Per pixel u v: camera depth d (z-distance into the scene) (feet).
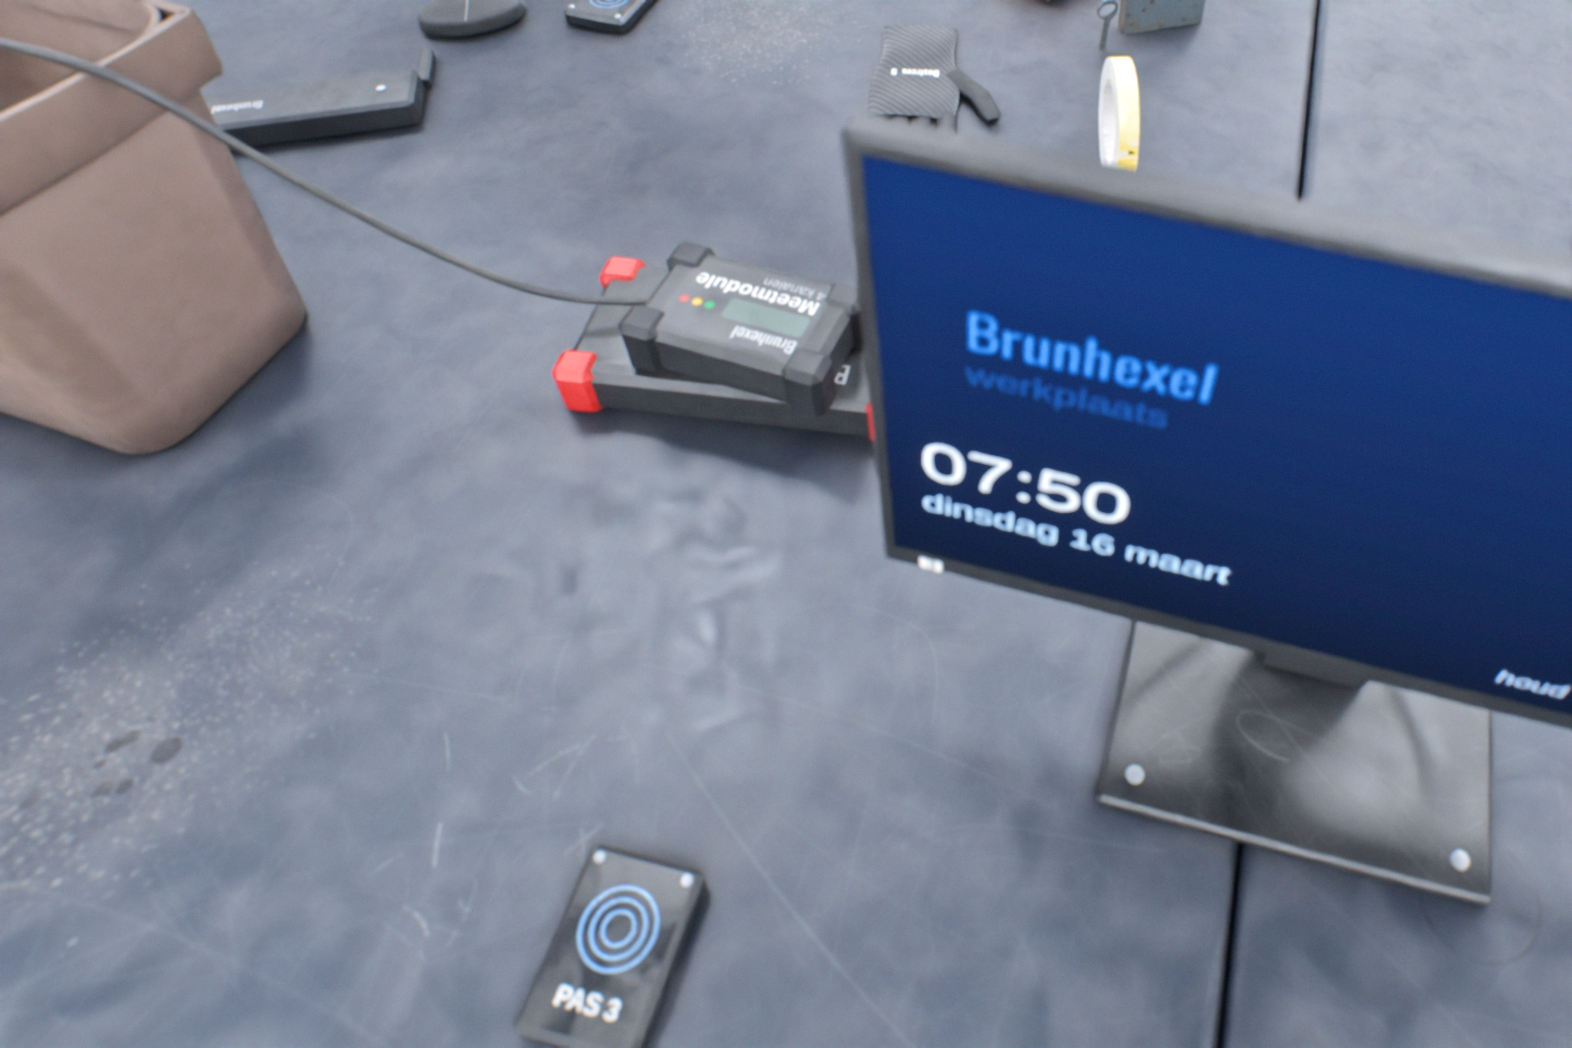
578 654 2.529
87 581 2.594
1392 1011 2.130
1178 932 2.208
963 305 1.641
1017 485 1.943
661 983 2.069
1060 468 1.875
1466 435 1.574
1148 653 2.543
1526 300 1.377
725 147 3.664
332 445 2.860
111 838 2.250
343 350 3.060
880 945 2.172
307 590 2.599
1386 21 4.290
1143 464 1.809
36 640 2.504
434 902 2.184
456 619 2.570
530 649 2.532
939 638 2.588
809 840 2.293
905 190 1.504
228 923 2.154
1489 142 3.841
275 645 2.509
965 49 4.067
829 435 2.942
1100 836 2.321
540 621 2.577
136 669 2.463
